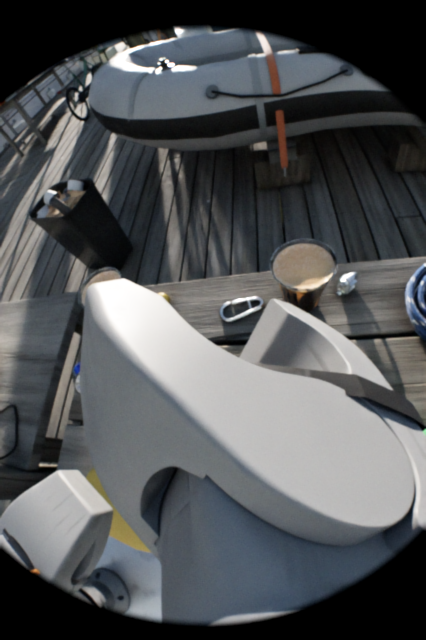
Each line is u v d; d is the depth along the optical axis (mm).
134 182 2090
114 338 69
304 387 72
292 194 1512
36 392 618
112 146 2591
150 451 66
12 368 682
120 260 1614
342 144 1598
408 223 1203
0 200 2991
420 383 360
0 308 826
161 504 91
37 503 203
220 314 506
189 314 538
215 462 51
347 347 104
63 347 673
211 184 1773
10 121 4554
